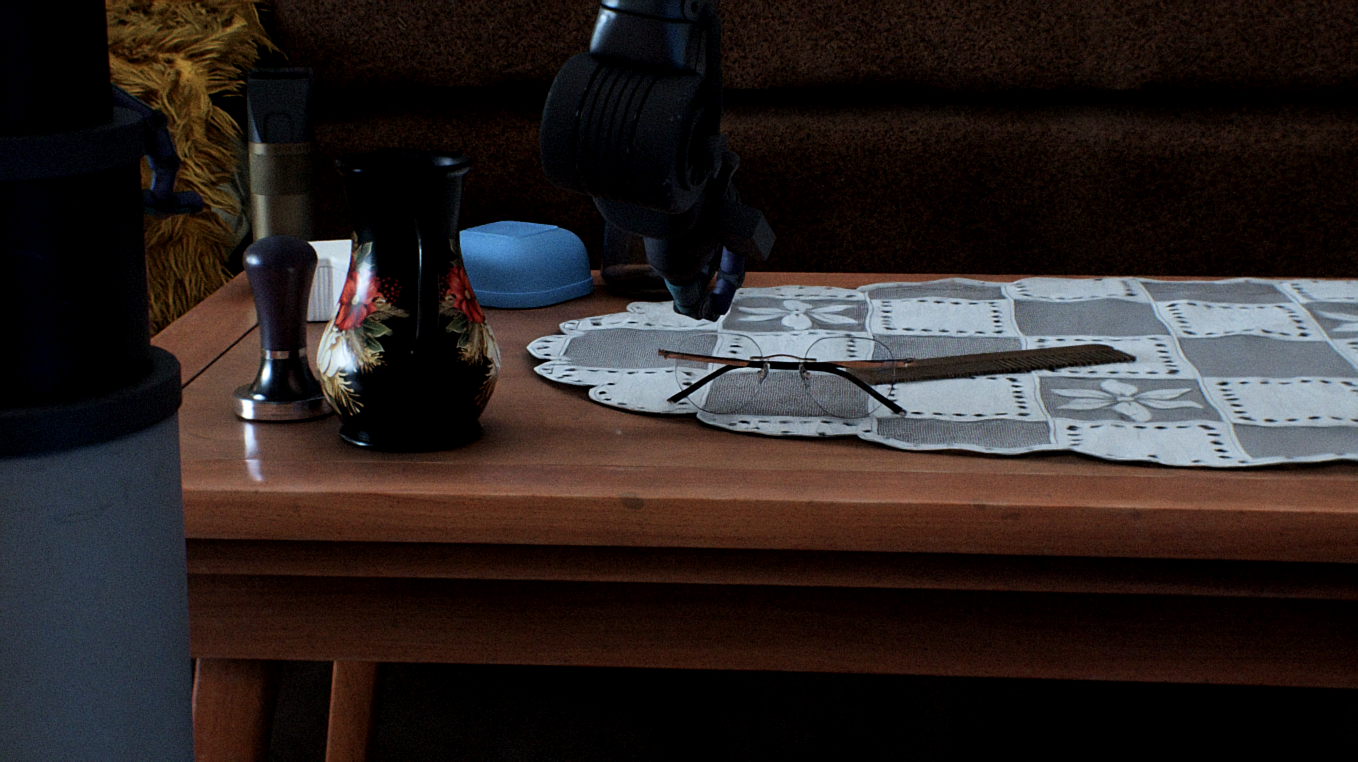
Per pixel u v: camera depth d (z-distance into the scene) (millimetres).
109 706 942
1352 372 1400
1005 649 1213
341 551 1182
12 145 884
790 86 1961
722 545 1148
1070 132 1954
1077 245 1978
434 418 1223
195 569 1190
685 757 1975
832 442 1246
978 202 1977
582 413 1309
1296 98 1952
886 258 1996
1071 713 1962
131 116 949
